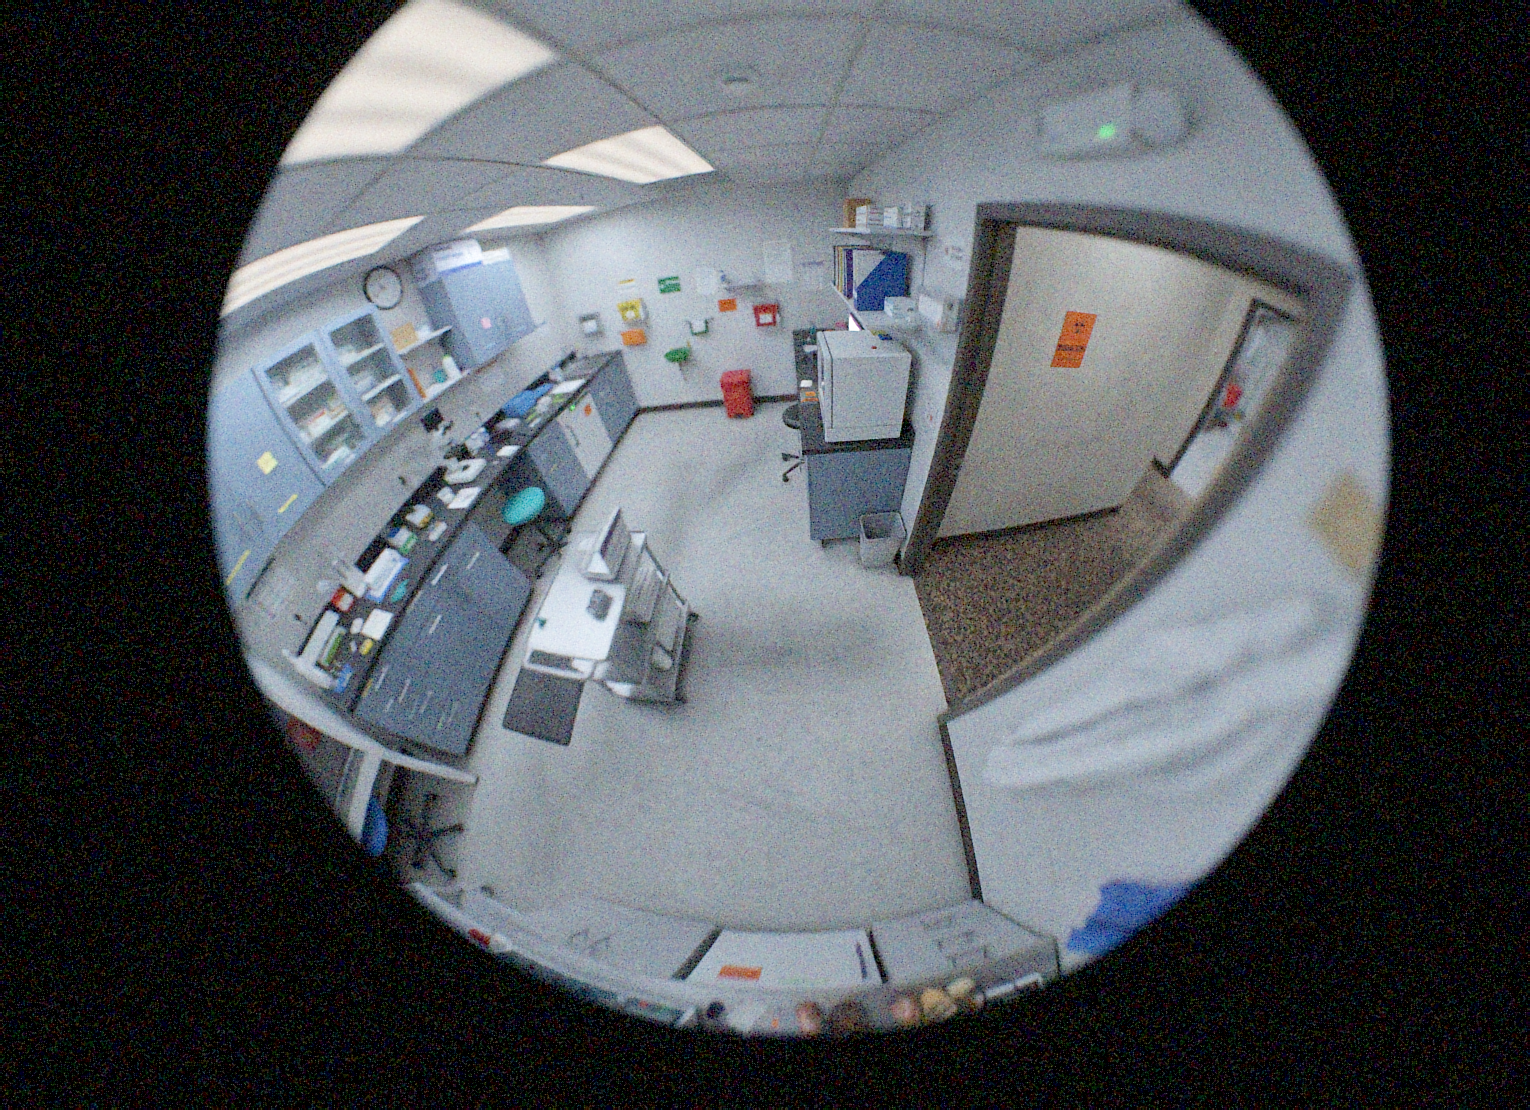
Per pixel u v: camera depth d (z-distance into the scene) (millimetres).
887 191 1625
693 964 312
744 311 3333
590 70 405
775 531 2425
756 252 2963
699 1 276
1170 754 210
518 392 2528
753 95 720
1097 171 393
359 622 747
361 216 447
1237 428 2808
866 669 1581
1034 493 1947
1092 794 376
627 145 978
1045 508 2064
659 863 784
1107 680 392
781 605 1938
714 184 2302
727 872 784
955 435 1338
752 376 3811
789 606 1930
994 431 1607
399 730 636
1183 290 1054
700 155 1355
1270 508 195
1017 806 606
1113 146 310
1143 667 335
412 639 904
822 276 3138
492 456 1860
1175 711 249
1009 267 909
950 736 1166
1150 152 269
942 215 1077
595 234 2683
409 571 1045
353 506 971
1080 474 1868
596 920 400
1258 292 1169
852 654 1659
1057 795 475
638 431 3677
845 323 3459
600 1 214
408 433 1404
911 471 1813
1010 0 217
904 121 953
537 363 2787
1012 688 776
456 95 274
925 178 1137
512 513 1773
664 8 275
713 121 902
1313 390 128
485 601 1449
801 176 2297
